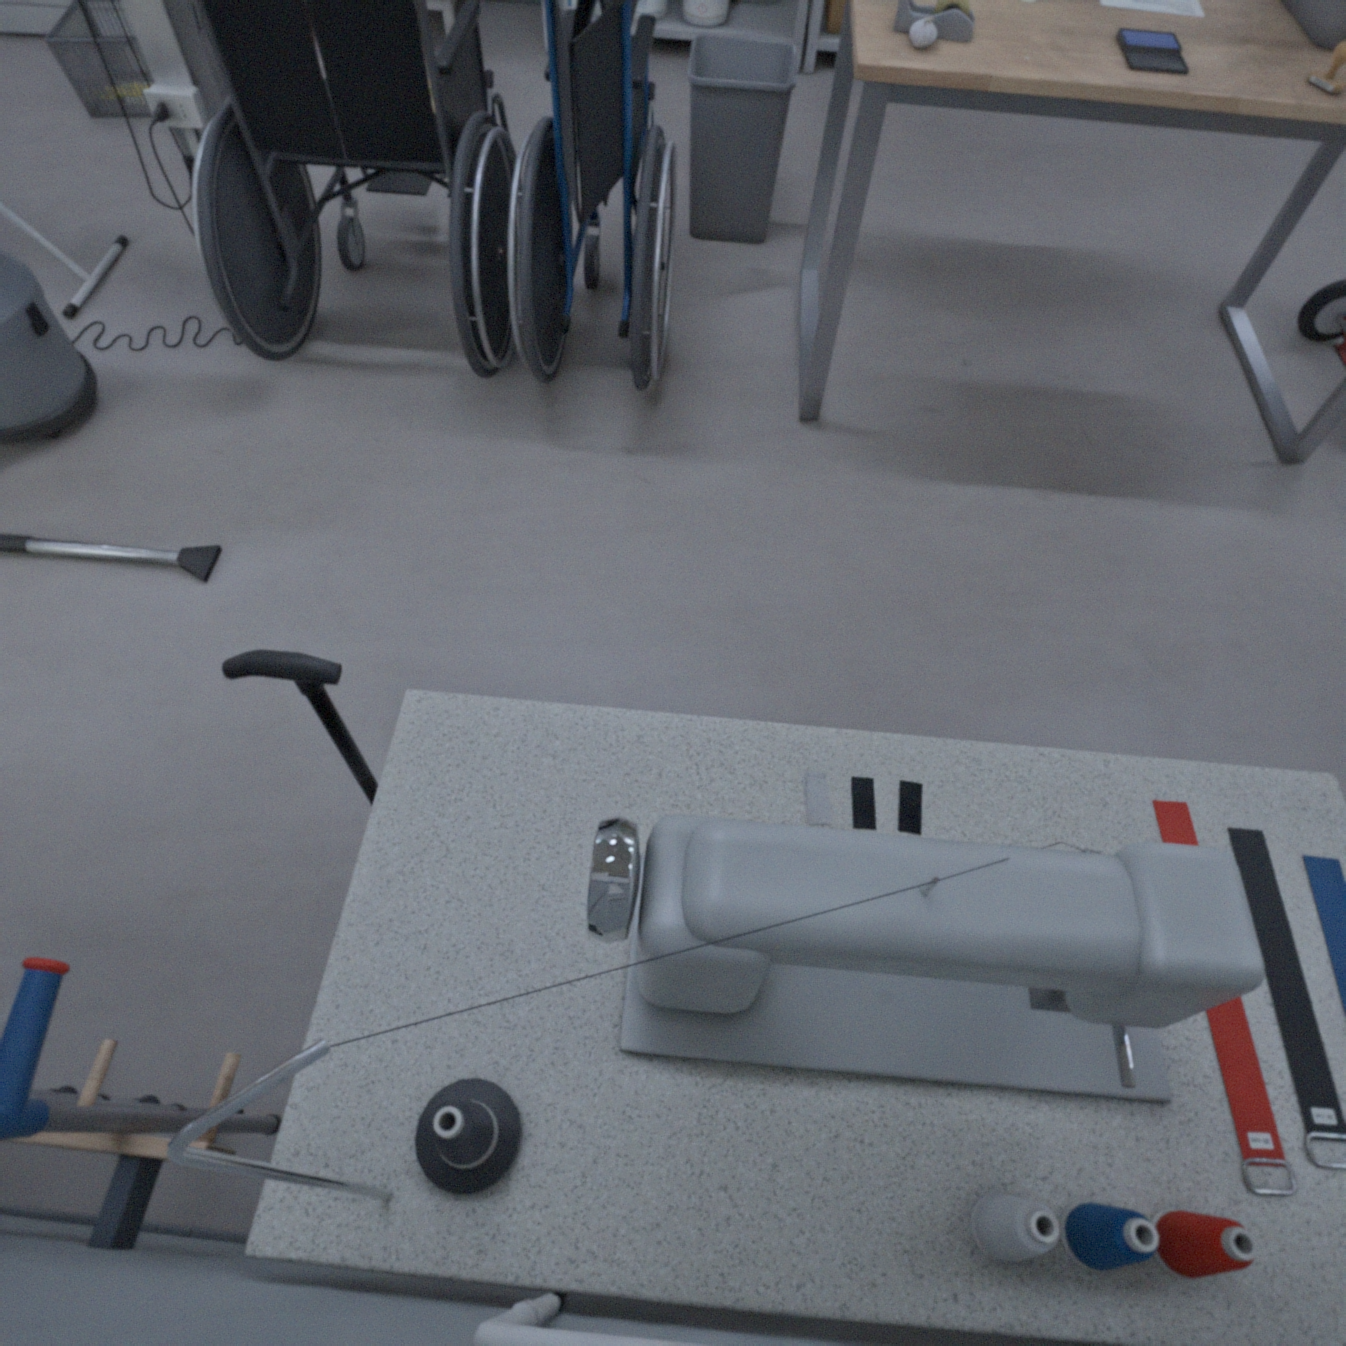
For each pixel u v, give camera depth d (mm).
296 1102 774
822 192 2507
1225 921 640
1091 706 1923
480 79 2207
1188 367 2564
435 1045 803
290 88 1895
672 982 719
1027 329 2633
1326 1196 760
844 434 2358
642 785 950
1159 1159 772
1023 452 2346
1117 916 650
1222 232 2962
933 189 3038
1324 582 2138
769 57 2574
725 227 2778
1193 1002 660
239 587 2018
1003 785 965
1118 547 2175
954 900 653
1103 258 2850
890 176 3073
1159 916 642
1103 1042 816
